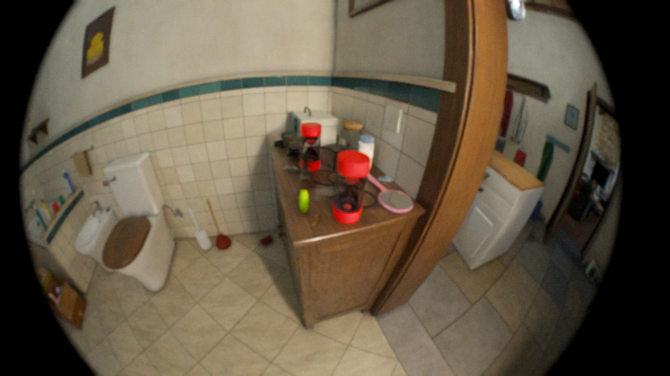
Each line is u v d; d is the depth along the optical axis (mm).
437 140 461
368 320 882
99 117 637
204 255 1212
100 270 686
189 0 587
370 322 869
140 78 704
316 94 1144
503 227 879
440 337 691
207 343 637
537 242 1119
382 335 783
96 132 663
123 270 546
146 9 473
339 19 893
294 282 899
